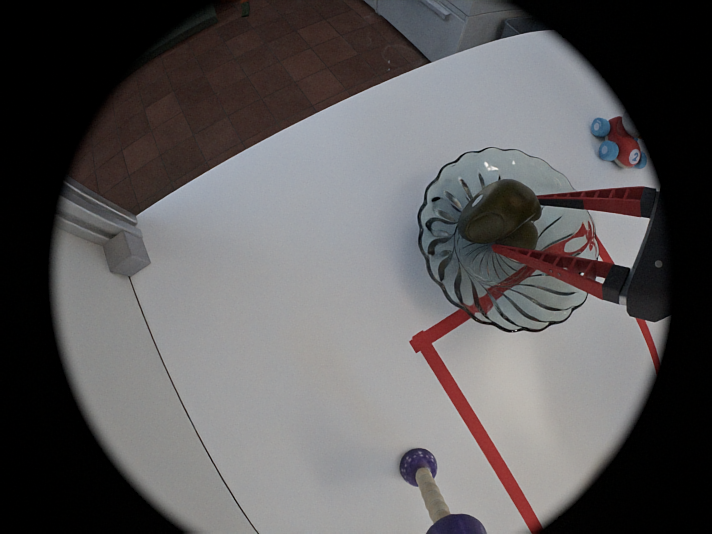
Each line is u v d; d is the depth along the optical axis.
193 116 1.330
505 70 0.392
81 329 0.212
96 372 0.205
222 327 0.312
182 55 1.434
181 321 0.313
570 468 0.279
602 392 0.297
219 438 0.287
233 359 0.305
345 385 0.300
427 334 0.311
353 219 0.339
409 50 1.421
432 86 0.382
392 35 1.447
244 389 0.299
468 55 0.397
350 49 1.420
